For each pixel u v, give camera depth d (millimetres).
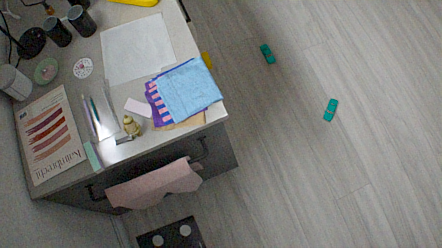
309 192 1659
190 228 1652
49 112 1099
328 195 1643
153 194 1240
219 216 1677
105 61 1127
